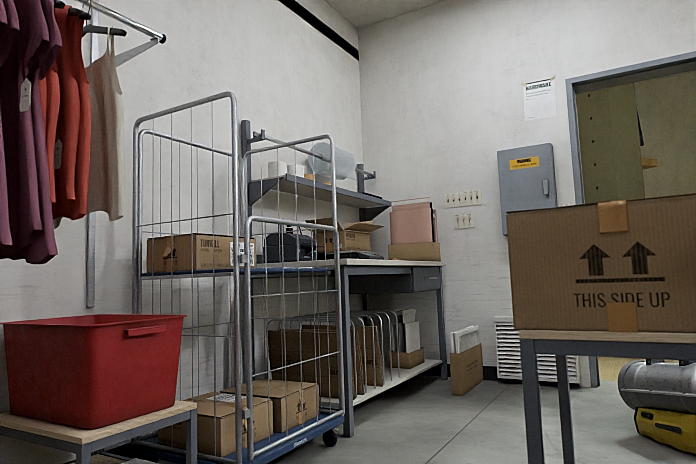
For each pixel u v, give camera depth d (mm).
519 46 3648
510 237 1034
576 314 960
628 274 921
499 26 3734
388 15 4173
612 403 2845
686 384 2009
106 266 2113
